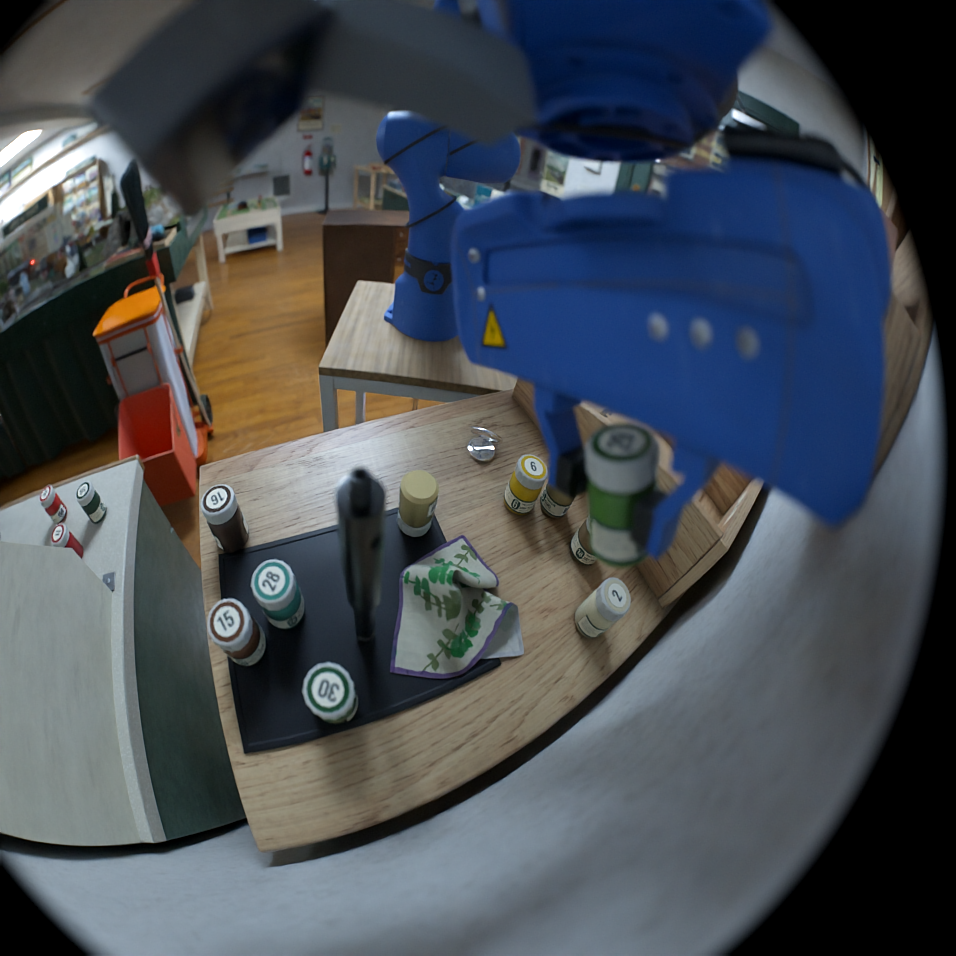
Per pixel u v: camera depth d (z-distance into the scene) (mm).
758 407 53
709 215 51
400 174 486
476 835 119
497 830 113
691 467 84
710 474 83
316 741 206
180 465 1097
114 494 398
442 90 55
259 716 209
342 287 1840
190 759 316
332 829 163
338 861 140
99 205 2938
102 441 1486
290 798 173
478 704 236
